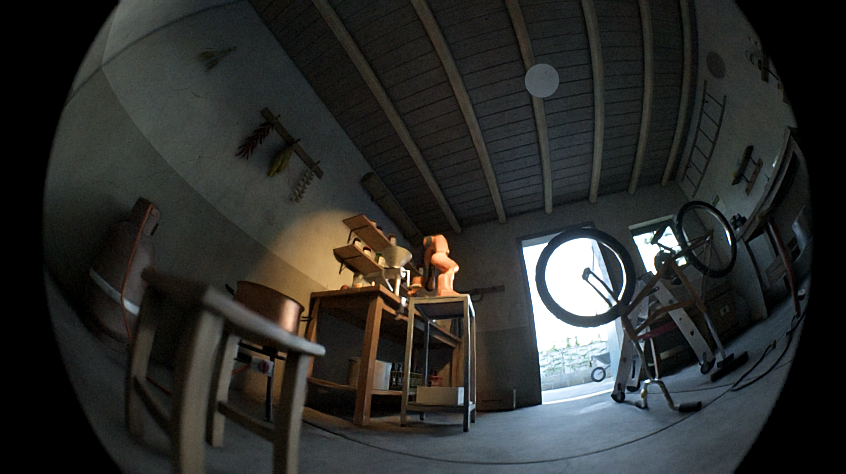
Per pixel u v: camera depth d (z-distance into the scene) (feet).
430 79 6.125
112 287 0.809
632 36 3.541
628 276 2.565
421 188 9.847
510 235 10.375
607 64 4.670
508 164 8.529
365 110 7.017
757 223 1.578
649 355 4.985
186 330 0.500
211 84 2.936
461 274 10.344
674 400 1.391
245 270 3.671
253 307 2.476
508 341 7.838
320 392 4.452
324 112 6.703
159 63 1.506
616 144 6.958
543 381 14.977
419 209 10.918
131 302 1.074
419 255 11.584
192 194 2.767
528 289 8.608
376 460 1.517
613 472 0.653
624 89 5.137
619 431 1.393
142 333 0.500
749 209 2.445
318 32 4.715
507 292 8.956
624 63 4.410
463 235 11.528
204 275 2.830
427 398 3.725
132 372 0.341
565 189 9.229
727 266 1.546
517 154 8.113
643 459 0.599
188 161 2.669
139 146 1.612
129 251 1.132
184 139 2.540
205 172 3.037
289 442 0.791
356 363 4.455
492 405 5.819
